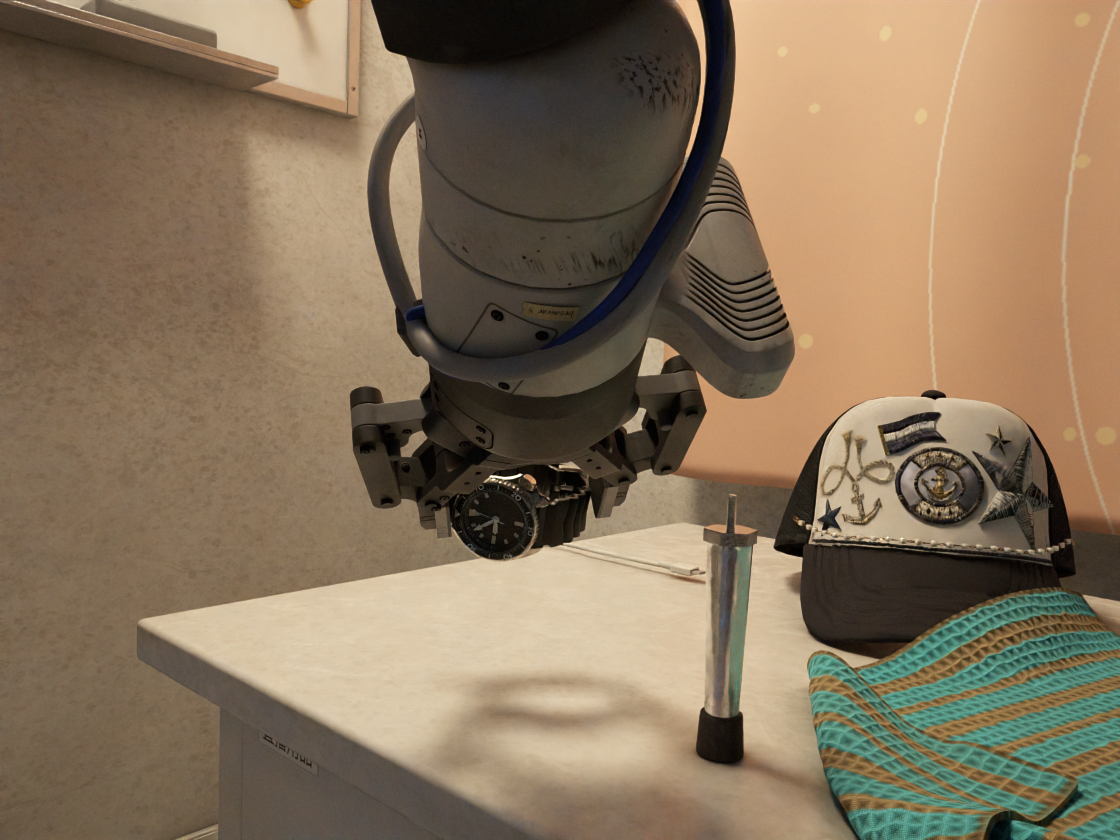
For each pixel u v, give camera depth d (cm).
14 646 83.8
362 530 111.1
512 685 45.2
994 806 33.1
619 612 59.1
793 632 56.1
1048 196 76.6
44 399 84.2
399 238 112.1
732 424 97.6
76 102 84.4
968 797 33.6
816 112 92.0
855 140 89.5
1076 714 43.4
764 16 94.5
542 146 19.8
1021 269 77.8
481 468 35.8
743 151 96.0
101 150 86.3
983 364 79.8
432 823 35.2
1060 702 45.0
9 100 80.4
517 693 44.1
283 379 101.9
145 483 91.5
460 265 24.3
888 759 35.1
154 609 93.0
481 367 26.0
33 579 84.6
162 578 93.4
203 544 96.4
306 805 47.4
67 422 85.8
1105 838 31.7
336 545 108.5
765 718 42.1
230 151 95.6
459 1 18.3
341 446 108.1
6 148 80.5
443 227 23.7
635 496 116.6
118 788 91.6
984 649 49.2
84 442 87.0
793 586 67.9
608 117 19.6
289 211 101.0
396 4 19.0
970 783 35.0
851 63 89.5
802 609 56.8
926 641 49.9
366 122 107.5
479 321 25.4
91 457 87.5
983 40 79.3
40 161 82.6
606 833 31.3
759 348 27.1
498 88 19.5
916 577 54.1
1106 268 74.4
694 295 28.2
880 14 87.1
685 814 32.9
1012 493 56.9
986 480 57.2
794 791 35.0
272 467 101.7
